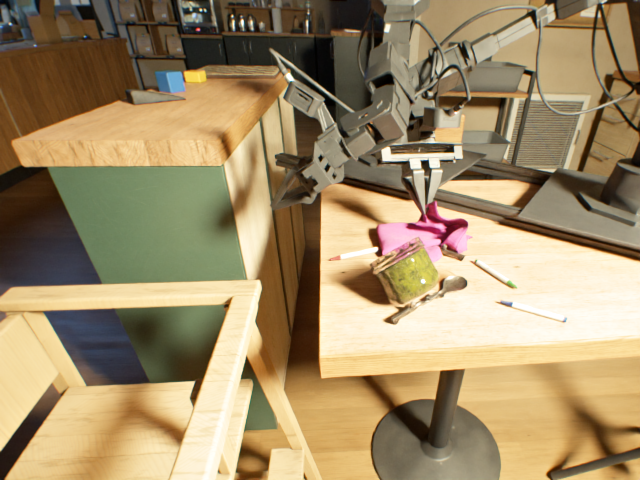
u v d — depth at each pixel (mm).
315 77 5618
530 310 537
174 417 596
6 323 509
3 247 2123
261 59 5431
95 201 694
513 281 608
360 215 798
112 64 4169
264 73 1347
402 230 700
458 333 503
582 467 1038
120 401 618
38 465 525
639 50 622
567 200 801
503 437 1224
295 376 1412
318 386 1376
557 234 735
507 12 2421
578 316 539
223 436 374
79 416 592
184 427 582
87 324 1613
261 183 1009
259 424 1115
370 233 732
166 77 1011
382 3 613
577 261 667
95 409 604
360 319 521
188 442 353
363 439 1206
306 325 1649
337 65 3570
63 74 3416
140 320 860
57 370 591
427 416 1257
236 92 1074
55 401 1287
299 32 5445
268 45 5339
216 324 884
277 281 1214
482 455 1150
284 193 568
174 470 330
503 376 1438
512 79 2297
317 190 517
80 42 3641
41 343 569
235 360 440
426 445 1140
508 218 776
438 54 604
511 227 771
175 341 905
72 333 1565
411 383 1400
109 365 1428
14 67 2875
